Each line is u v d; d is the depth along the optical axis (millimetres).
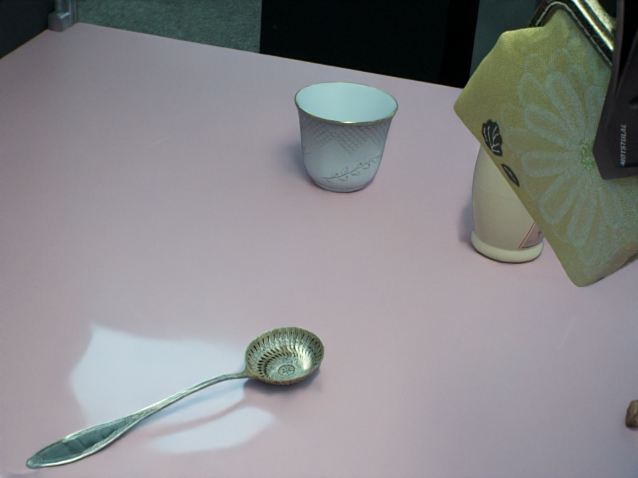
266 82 1274
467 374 834
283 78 1287
